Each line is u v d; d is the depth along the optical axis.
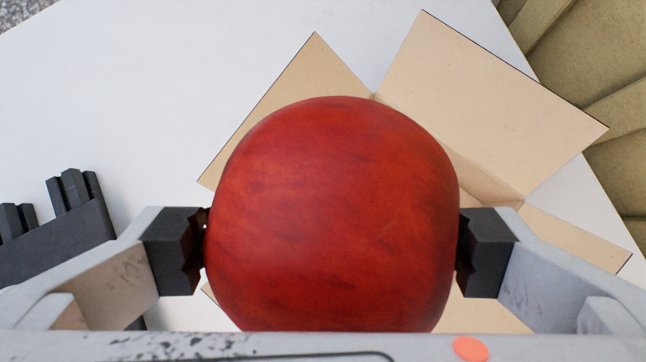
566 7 0.394
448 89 0.272
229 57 0.462
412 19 0.428
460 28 0.417
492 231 0.082
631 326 0.057
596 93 0.427
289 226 0.071
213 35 0.470
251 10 0.465
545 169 0.261
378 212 0.070
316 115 0.082
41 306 0.061
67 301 0.062
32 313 0.059
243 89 0.454
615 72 0.386
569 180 0.380
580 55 0.424
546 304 0.075
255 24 0.461
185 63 0.472
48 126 0.496
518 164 0.270
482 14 0.415
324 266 0.069
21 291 0.064
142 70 0.482
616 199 0.482
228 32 0.467
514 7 0.502
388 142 0.077
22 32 0.522
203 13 0.476
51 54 0.509
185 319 0.433
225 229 0.079
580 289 0.068
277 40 0.454
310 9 0.451
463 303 0.272
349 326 0.071
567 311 0.071
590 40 0.399
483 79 0.255
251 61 0.457
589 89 0.435
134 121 0.475
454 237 0.078
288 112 0.087
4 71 0.520
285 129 0.081
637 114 0.363
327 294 0.069
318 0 0.451
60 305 0.061
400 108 0.303
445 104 0.279
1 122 0.510
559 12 0.404
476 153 0.284
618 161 0.444
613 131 0.406
